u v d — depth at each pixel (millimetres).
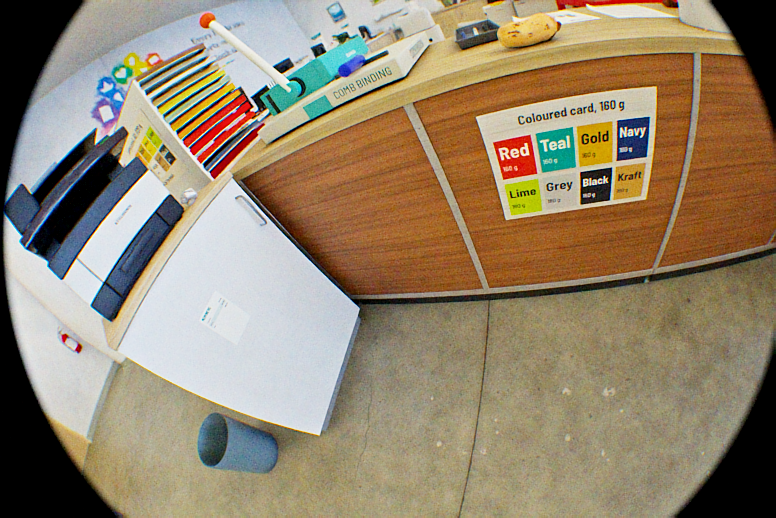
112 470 1165
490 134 559
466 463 708
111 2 1462
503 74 448
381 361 1136
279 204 918
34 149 1508
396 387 1021
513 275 926
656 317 690
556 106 464
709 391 409
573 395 701
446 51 661
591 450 548
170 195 644
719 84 249
